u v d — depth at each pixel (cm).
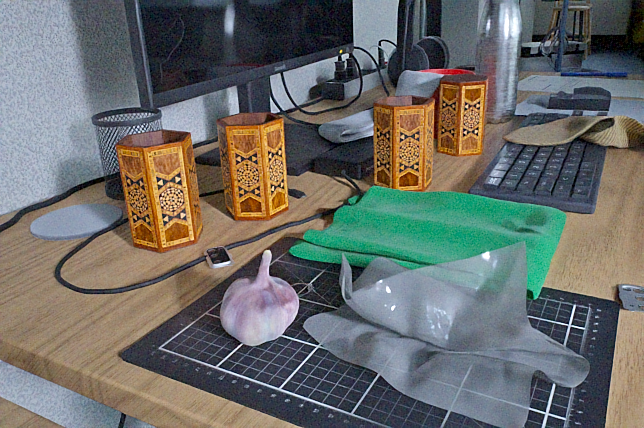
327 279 48.4
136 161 51.9
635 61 639.4
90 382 38.4
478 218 57.4
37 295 48.3
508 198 62.5
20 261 54.6
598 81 130.8
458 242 51.4
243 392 35.3
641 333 39.8
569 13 787.3
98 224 61.2
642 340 39.1
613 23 766.5
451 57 259.1
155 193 52.7
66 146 77.1
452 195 60.9
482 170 74.6
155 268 52.1
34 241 58.9
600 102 101.6
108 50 80.8
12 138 70.2
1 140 69.1
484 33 92.6
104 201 69.3
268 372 37.1
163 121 92.2
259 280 39.1
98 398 38.6
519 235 49.9
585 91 102.5
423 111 63.7
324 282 47.9
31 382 77.8
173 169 52.9
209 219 62.6
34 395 78.5
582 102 102.7
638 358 37.3
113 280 50.2
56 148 75.8
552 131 82.8
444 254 49.8
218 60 70.2
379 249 49.4
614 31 769.1
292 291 40.4
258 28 77.0
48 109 73.9
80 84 77.6
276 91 119.4
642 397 33.9
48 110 73.9
